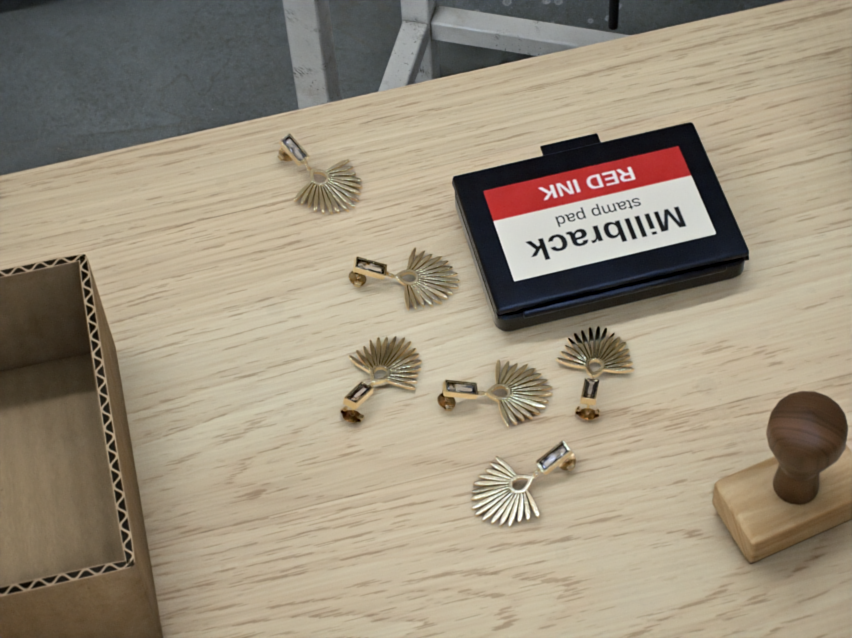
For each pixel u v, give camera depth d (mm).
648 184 761
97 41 2071
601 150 772
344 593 684
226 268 768
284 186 791
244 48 2056
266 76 2032
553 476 708
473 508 700
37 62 2057
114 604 642
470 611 678
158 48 2061
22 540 697
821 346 735
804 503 674
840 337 737
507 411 721
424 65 1935
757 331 740
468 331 746
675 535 692
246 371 740
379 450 717
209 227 780
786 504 674
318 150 801
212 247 774
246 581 689
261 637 676
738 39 826
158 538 700
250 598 685
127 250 775
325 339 747
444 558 691
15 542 697
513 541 693
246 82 2028
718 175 784
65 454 717
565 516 698
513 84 817
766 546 672
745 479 681
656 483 704
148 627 661
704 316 745
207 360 743
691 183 761
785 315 744
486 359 738
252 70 2037
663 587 680
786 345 736
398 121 808
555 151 775
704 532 692
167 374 740
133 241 778
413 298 752
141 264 771
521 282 737
